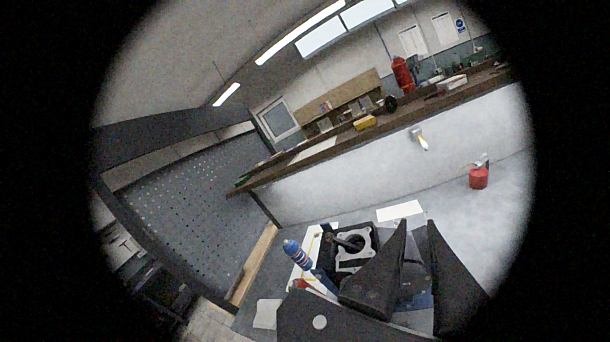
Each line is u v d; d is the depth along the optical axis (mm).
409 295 281
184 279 432
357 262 288
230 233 742
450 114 468
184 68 1874
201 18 1269
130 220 356
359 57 2406
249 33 2033
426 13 1755
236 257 710
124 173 1762
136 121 461
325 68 2629
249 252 772
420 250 281
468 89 305
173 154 2690
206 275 539
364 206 756
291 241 565
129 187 407
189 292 1607
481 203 407
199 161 735
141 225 404
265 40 2455
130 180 1825
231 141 1004
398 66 492
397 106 515
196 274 505
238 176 952
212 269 575
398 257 72
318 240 725
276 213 937
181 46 1461
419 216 539
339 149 482
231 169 920
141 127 477
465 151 508
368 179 679
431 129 513
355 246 324
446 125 489
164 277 1744
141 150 460
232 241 732
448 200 512
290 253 542
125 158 398
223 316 1311
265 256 803
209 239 628
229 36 1849
